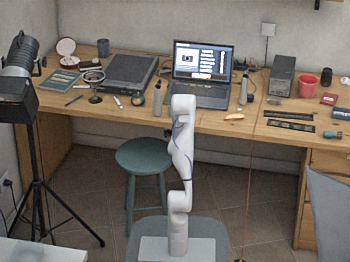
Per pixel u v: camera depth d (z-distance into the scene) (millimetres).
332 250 1437
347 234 1498
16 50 2417
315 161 2892
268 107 3043
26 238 3174
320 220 1523
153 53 3500
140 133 3814
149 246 2745
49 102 2979
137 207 3173
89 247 3139
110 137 3856
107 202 3448
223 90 3133
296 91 3199
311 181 1656
